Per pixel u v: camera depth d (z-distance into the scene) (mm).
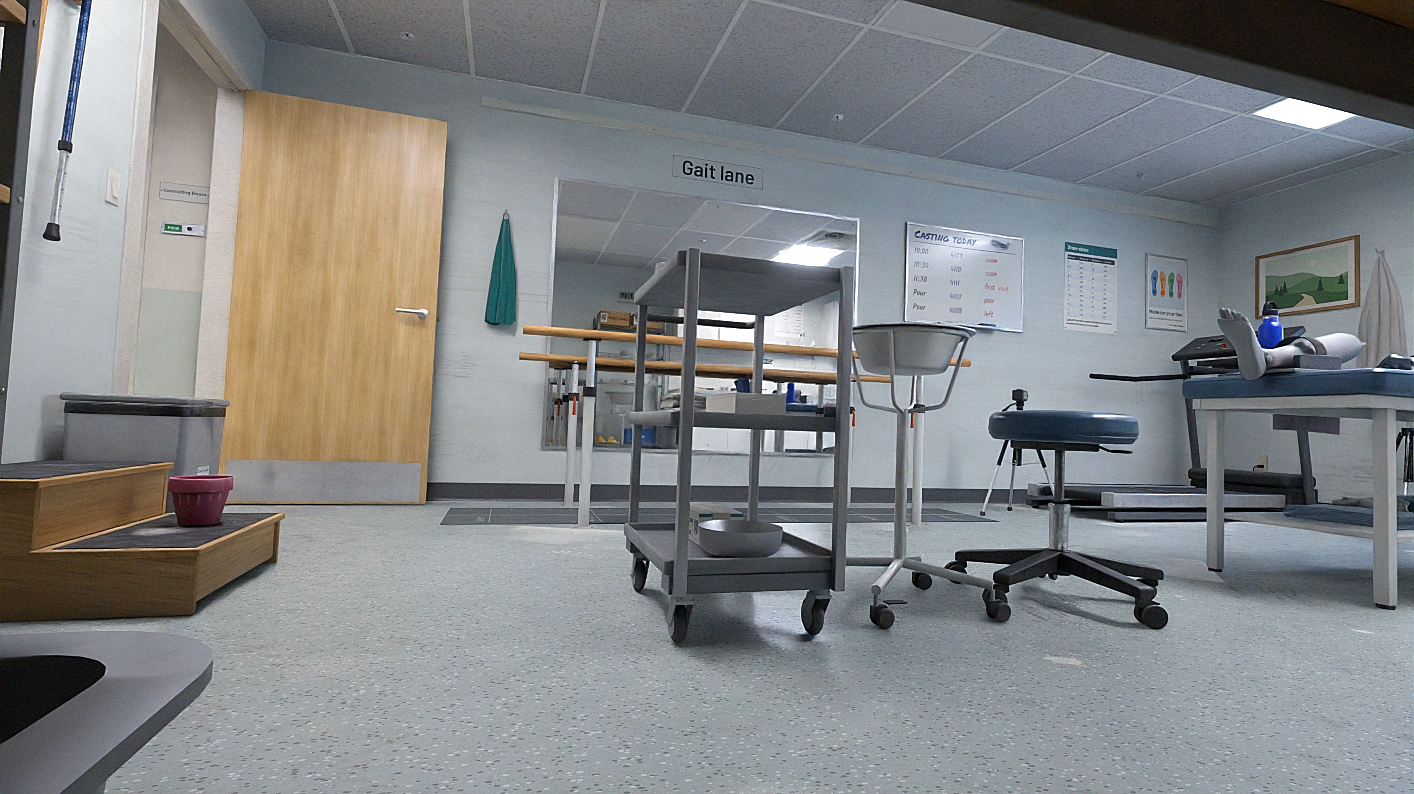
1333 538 3638
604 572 2135
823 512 3878
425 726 1033
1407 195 4392
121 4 2300
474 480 3813
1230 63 371
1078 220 5146
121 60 2317
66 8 2027
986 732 1088
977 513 4163
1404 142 4250
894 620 1645
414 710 1087
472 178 3865
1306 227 4945
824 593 1522
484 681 1218
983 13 336
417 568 2090
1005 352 4908
